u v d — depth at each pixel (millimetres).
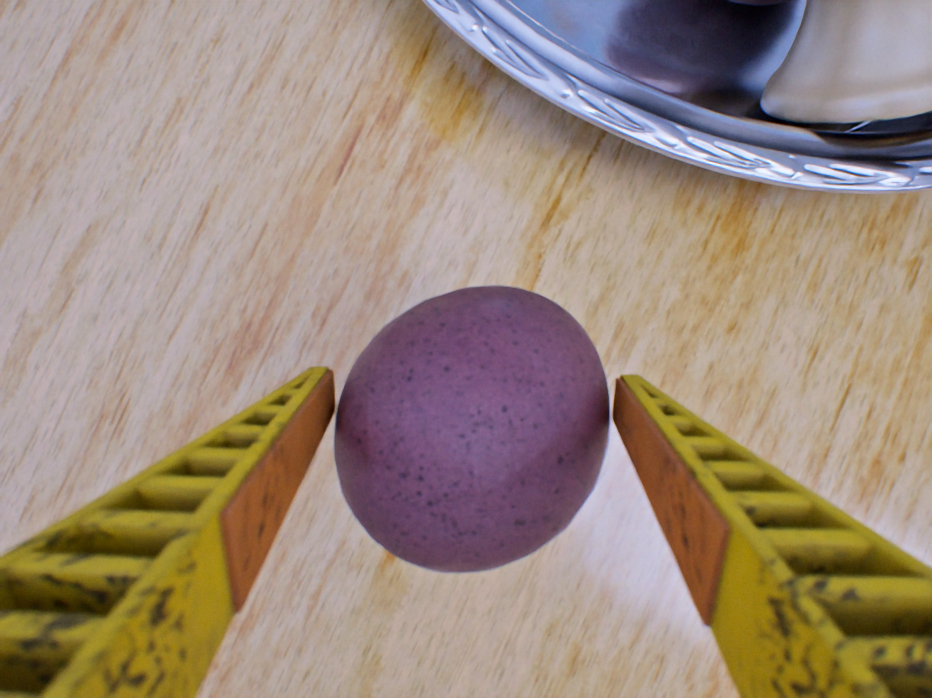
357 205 219
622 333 213
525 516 105
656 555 206
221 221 220
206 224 221
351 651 207
